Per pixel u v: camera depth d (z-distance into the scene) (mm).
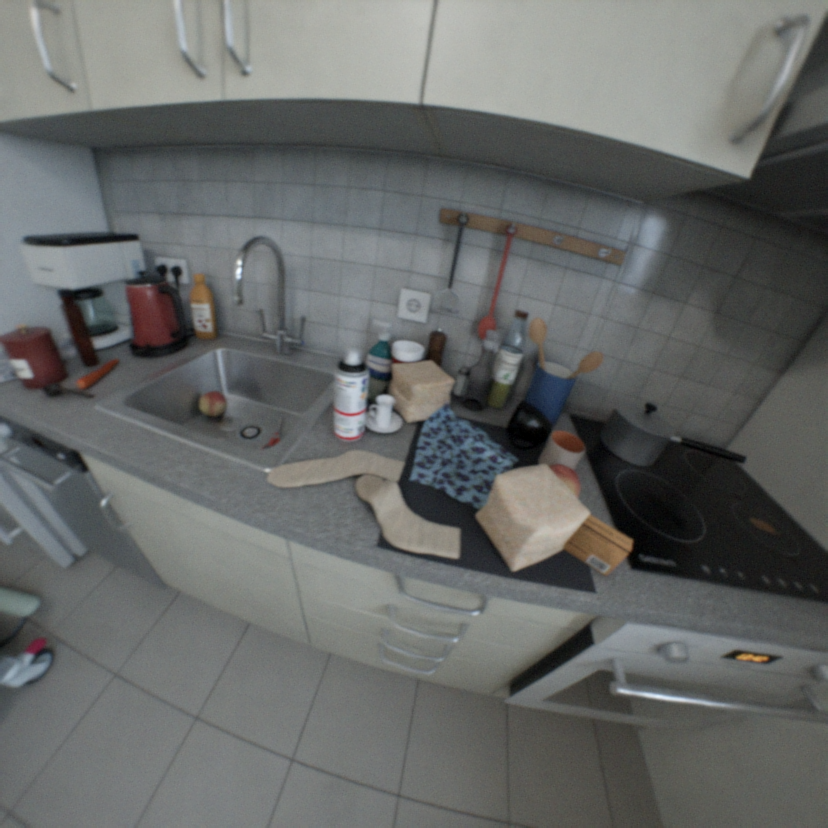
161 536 696
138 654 818
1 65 415
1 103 453
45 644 760
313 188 738
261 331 987
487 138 468
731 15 251
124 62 392
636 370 799
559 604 408
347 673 916
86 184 765
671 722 623
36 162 628
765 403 740
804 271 574
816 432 590
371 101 385
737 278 623
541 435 692
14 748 556
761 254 585
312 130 554
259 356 903
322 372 884
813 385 615
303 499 488
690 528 528
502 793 683
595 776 721
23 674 630
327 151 685
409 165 673
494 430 751
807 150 284
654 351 762
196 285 872
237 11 341
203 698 768
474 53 330
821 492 553
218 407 853
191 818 551
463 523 497
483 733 808
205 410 842
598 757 762
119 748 621
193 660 848
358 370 562
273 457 554
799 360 659
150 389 690
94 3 350
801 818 399
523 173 634
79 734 619
